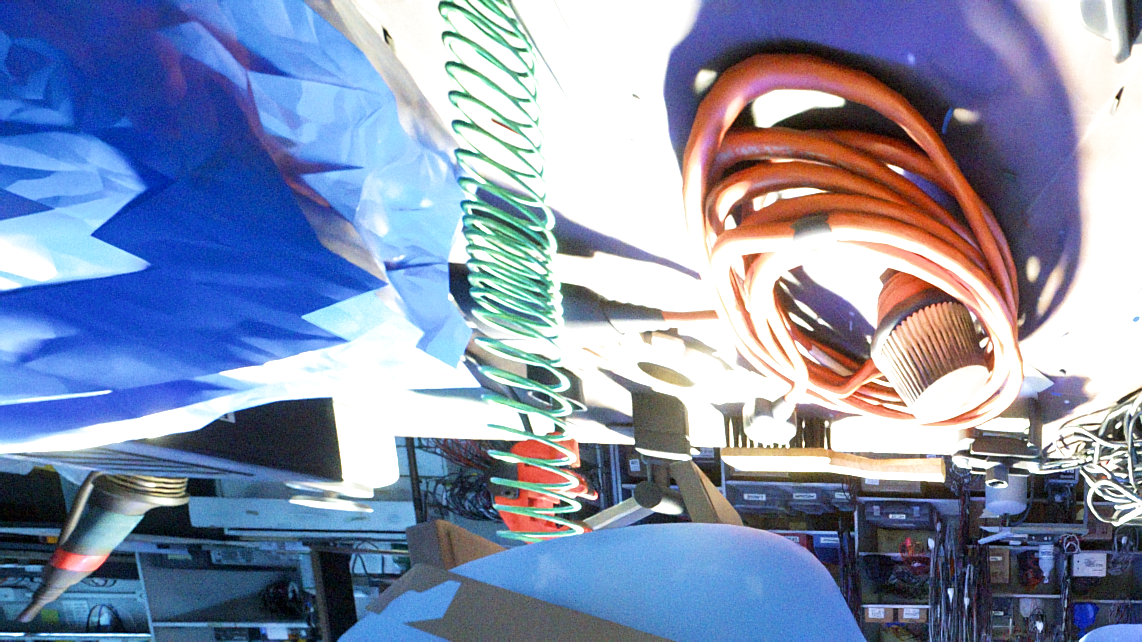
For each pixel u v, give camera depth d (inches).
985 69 4.79
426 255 4.69
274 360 3.59
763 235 5.51
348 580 12.90
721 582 2.30
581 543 2.12
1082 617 88.64
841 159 5.35
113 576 79.03
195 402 3.70
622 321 7.84
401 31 4.52
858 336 9.61
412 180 4.35
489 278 3.72
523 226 3.85
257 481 66.83
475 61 4.77
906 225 5.46
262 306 3.39
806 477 93.43
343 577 12.76
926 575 101.83
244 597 88.82
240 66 3.16
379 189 4.17
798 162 5.27
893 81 4.90
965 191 5.59
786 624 2.41
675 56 4.70
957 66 4.76
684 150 5.68
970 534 89.36
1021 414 13.41
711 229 6.37
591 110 2.97
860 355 10.35
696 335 9.64
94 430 3.36
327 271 3.55
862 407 10.47
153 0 2.72
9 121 2.40
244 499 64.27
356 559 71.19
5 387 2.83
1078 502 89.00
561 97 5.10
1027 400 12.49
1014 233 6.90
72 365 2.96
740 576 2.39
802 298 8.43
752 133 5.16
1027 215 6.57
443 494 54.87
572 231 6.95
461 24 4.46
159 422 3.59
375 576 72.47
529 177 4.14
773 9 4.32
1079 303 8.48
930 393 7.88
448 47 3.61
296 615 94.80
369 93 3.71
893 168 5.89
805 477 92.98
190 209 2.98
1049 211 6.50
